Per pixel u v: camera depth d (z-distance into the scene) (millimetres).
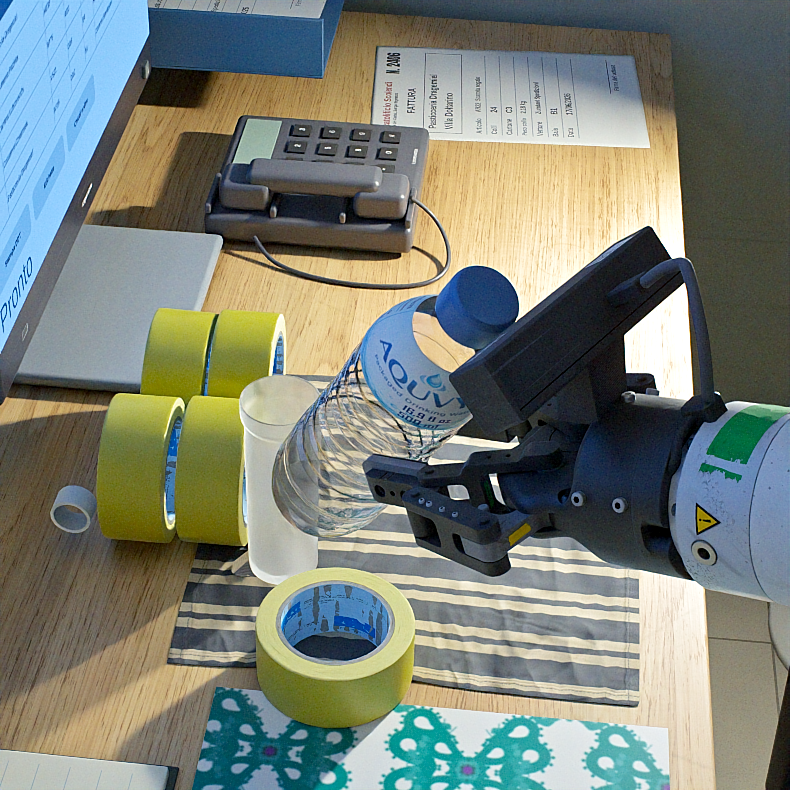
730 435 676
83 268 1576
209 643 1235
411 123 1832
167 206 1692
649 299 730
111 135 1546
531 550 1320
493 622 1259
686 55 2054
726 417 687
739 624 2286
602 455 710
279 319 1367
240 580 1285
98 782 1120
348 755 1155
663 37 2007
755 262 2226
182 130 1809
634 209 1709
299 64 1759
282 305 1565
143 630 1245
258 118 1764
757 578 667
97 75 1474
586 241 1661
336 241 1622
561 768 1151
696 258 2231
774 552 653
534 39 1994
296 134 1736
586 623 1260
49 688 1199
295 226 1617
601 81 1916
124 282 1560
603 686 1212
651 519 692
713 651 2246
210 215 1622
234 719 1177
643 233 740
